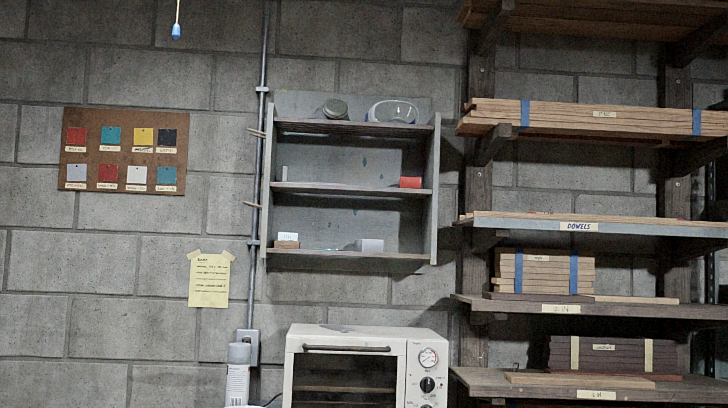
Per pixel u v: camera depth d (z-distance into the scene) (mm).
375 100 2188
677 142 2103
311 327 1975
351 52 2223
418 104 2196
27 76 2147
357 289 2162
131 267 2121
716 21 2001
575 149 2247
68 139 2131
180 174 2147
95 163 2132
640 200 2247
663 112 1946
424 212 2127
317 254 1950
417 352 1785
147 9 2190
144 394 2093
